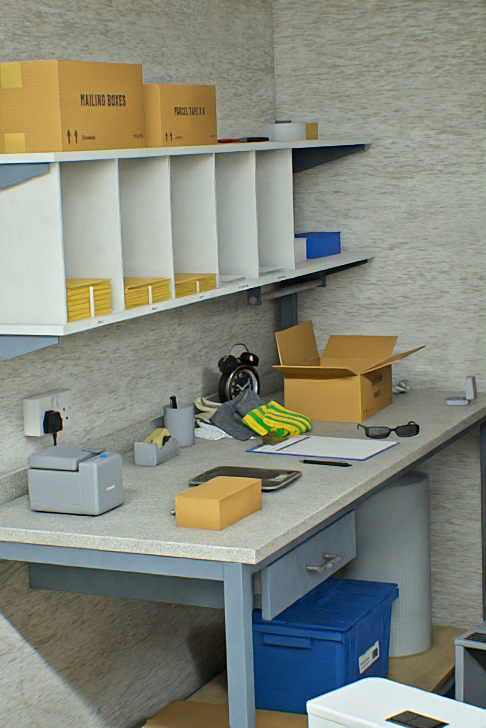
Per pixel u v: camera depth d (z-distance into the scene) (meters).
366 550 4.387
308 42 4.644
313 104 4.666
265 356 4.704
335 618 3.952
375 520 4.372
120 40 3.837
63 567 3.257
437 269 4.577
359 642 4.007
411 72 4.522
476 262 4.523
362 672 4.051
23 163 3.013
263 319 4.682
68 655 3.693
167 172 3.422
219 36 4.348
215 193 3.643
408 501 4.354
